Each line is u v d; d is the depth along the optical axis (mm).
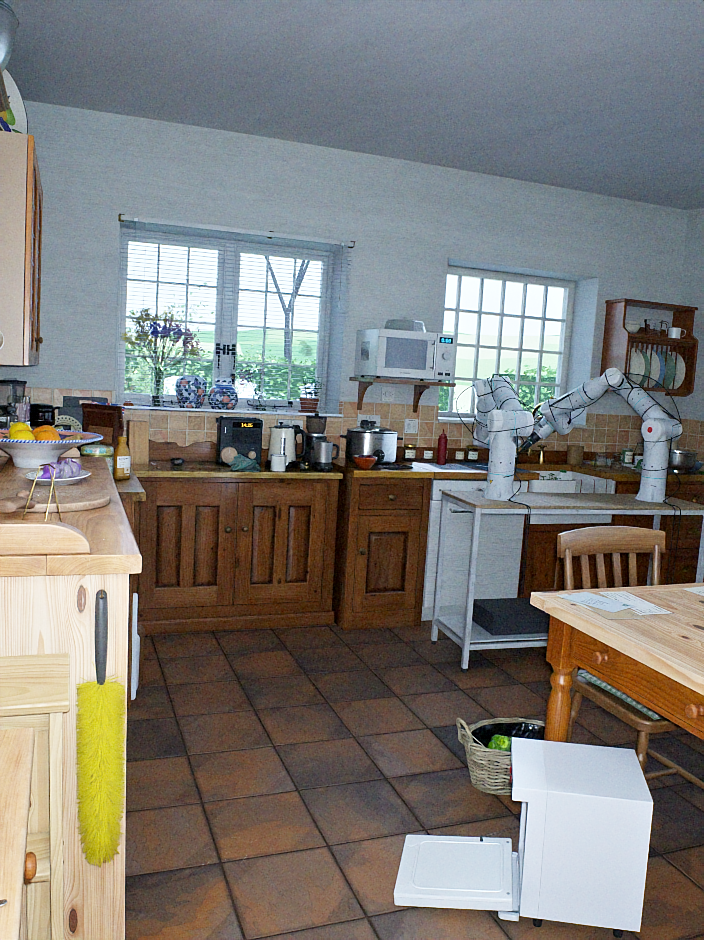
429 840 2148
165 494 3767
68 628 1353
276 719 2963
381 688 3324
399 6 2574
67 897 1416
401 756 2726
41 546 1310
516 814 2391
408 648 3844
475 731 2603
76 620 1356
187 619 3878
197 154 4030
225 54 3061
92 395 4009
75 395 3979
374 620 4107
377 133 3961
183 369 4417
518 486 4297
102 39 2963
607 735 2978
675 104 3278
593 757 1992
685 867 2146
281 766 2606
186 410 4151
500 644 3592
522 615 3683
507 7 2529
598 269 4977
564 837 1824
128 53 3091
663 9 2460
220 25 2798
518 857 2088
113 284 3975
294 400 4656
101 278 3951
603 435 5157
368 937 1812
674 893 2028
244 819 2277
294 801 2393
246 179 4136
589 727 3042
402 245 4491
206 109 3737
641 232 5055
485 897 1884
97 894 1435
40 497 1747
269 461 4158
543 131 3760
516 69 3035
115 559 1346
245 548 3943
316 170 4259
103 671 1349
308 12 2660
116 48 3045
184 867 2036
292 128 3962
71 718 1375
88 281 3931
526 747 2042
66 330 3927
